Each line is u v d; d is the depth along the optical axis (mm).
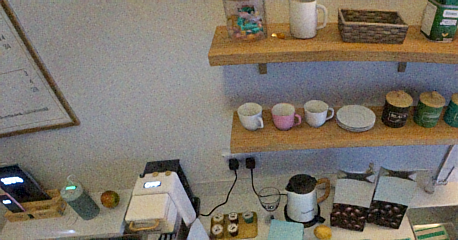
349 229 1236
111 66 796
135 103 910
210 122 1014
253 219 1247
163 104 930
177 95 911
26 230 1092
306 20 659
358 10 723
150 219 898
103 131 976
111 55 769
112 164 1106
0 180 989
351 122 929
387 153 1233
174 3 688
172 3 687
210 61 658
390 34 686
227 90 922
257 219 1252
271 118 967
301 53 669
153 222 922
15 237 1071
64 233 1090
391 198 1111
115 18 690
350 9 721
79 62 765
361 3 744
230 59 661
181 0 685
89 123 940
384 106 933
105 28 705
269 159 1193
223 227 1220
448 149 1160
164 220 912
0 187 1018
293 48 671
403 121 939
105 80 827
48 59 736
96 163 1089
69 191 1002
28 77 753
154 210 906
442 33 713
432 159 1288
